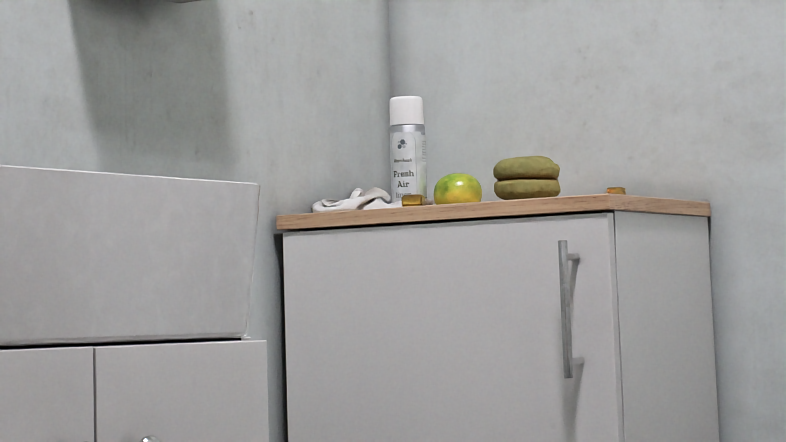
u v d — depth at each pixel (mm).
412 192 3155
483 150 3253
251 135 2991
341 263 2954
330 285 2958
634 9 3163
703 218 3053
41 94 2609
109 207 2000
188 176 2853
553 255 2809
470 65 3278
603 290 2771
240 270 2181
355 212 2947
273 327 2991
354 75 3246
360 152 3239
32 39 2604
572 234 2800
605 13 3184
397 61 3338
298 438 2955
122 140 2738
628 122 3148
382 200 3281
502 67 3253
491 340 2837
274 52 3062
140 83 2782
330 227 2979
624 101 3155
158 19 2830
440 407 2861
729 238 3058
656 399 2851
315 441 2943
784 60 3049
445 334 2869
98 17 2720
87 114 2682
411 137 3166
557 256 2806
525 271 2825
